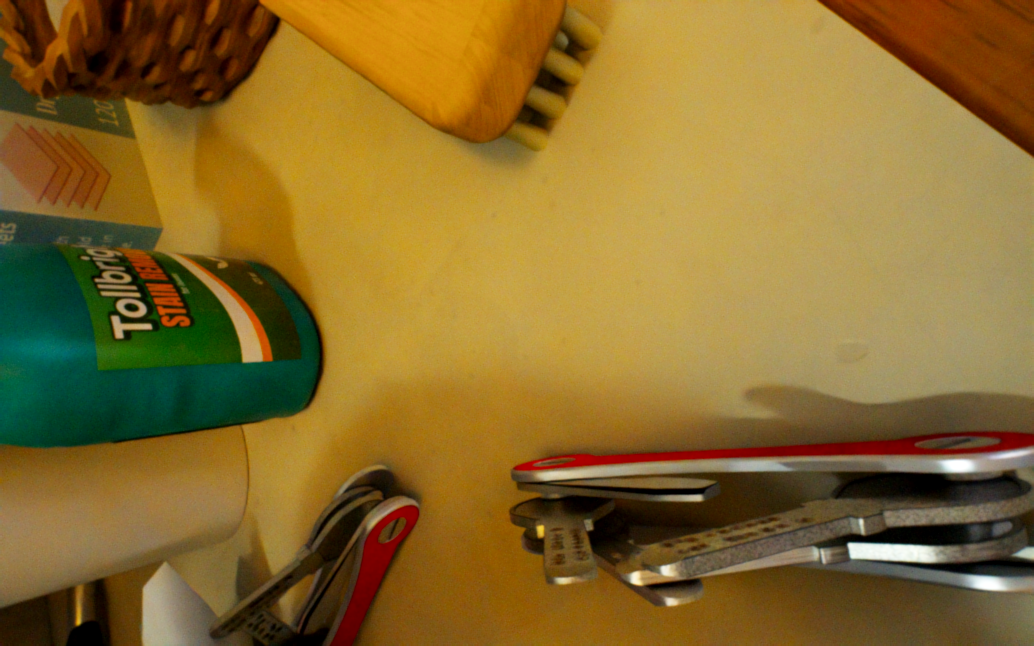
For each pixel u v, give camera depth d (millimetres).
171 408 175
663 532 117
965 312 92
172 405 174
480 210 161
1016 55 88
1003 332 89
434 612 176
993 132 90
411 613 183
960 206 92
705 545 71
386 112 188
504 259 156
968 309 92
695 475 122
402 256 184
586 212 138
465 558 167
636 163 130
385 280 189
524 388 152
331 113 209
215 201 273
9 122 292
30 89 233
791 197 109
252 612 159
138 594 353
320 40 144
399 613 187
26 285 158
